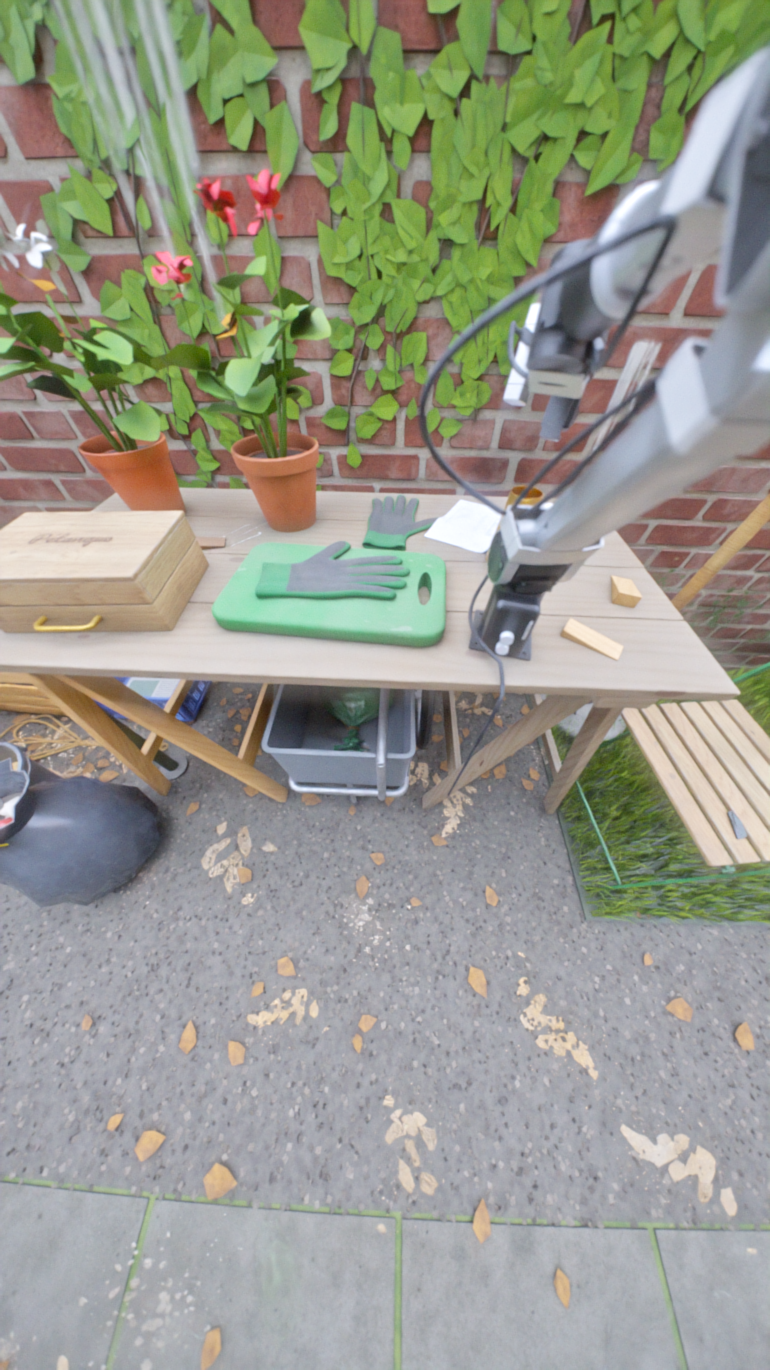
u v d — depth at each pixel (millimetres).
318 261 540
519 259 527
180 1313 513
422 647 453
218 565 570
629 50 387
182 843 971
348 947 827
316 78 411
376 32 386
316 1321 512
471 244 516
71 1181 594
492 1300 527
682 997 774
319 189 482
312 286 564
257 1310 517
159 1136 627
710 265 524
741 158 117
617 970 805
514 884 919
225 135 447
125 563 404
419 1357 494
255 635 463
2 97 424
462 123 432
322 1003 760
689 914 836
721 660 1326
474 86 412
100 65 404
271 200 356
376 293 563
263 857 949
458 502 738
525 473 794
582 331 258
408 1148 628
